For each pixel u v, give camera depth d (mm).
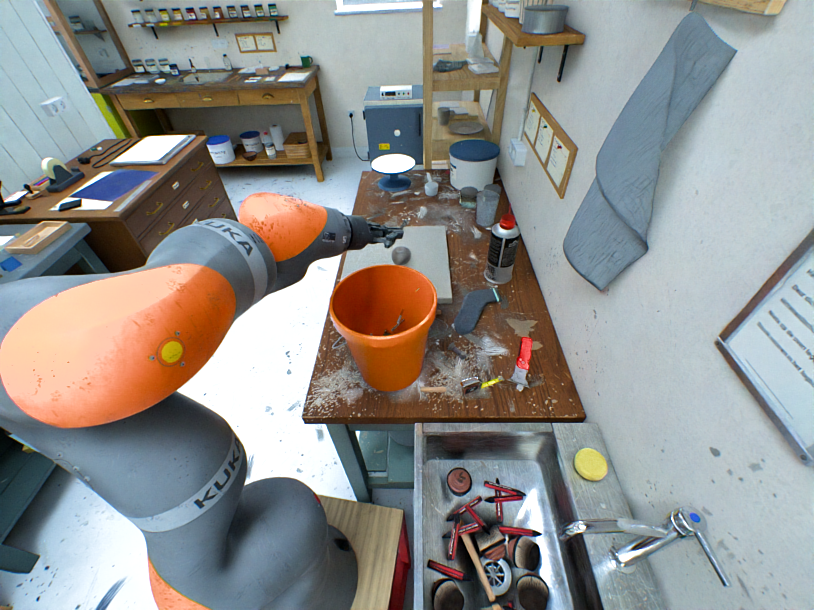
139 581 1379
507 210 1664
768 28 442
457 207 1699
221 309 383
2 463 1520
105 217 1664
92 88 3158
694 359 568
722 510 518
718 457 524
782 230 427
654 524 532
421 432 867
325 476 1630
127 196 1791
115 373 278
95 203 1749
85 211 1699
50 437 341
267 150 3607
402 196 1793
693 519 490
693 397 571
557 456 844
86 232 1625
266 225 594
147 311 297
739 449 489
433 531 867
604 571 664
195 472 396
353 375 1050
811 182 395
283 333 2252
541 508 894
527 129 1386
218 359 2126
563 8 912
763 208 451
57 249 1494
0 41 1821
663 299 640
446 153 1976
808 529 402
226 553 490
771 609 447
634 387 731
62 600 1346
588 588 692
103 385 276
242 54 3464
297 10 3223
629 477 752
